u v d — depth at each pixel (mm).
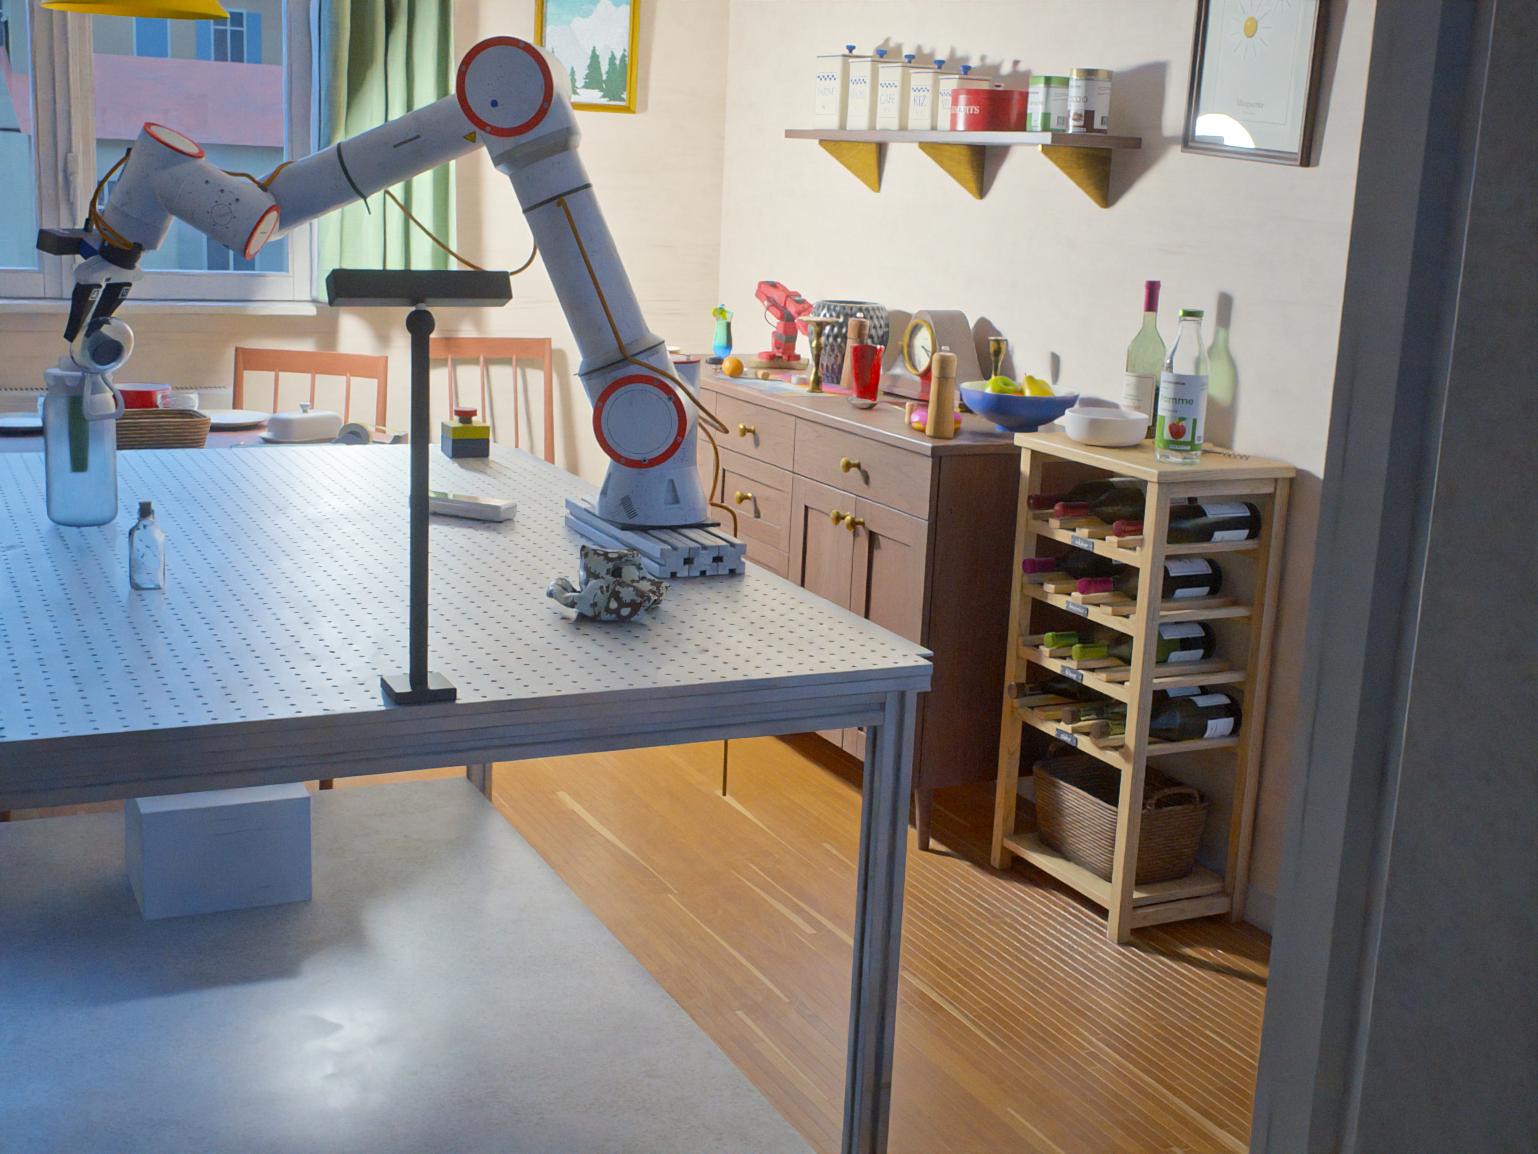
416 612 1777
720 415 4494
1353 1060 860
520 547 2492
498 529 2603
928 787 3807
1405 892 752
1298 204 3349
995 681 3827
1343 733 829
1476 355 705
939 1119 2768
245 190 2328
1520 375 688
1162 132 3673
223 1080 2311
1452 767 727
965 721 3814
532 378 5316
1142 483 3643
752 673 1931
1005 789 3736
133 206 2316
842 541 3987
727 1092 2340
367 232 4839
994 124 3897
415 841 3135
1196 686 3584
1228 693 3591
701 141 5394
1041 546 3807
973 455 3685
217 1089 2289
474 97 2213
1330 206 3279
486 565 2374
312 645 1959
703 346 5534
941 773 3814
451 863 3046
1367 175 798
